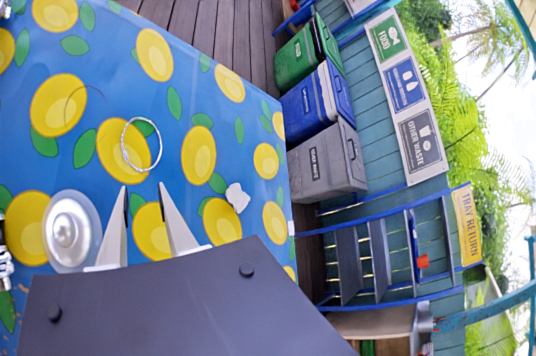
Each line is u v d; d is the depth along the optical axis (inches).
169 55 11.94
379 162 67.96
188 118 12.14
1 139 3.37
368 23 75.91
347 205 70.90
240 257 3.24
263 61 75.70
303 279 61.70
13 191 3.65
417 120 58.31
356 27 83.72
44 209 4.79
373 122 71.93
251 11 78.48
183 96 12.19
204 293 2.50
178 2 49.39
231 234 12.46
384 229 60.31
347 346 2.08
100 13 8.37
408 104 61.13
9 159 3.66
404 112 61.75
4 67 3.56
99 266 2.64
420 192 56.55
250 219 14.03
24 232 3.76
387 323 42.97
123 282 2.17
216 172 12.86
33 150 4.76
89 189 6.74
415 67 60.86
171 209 5.14
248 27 73.74
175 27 47.01
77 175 6.39
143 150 9.38
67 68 6.58
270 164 17.31
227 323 2.20
